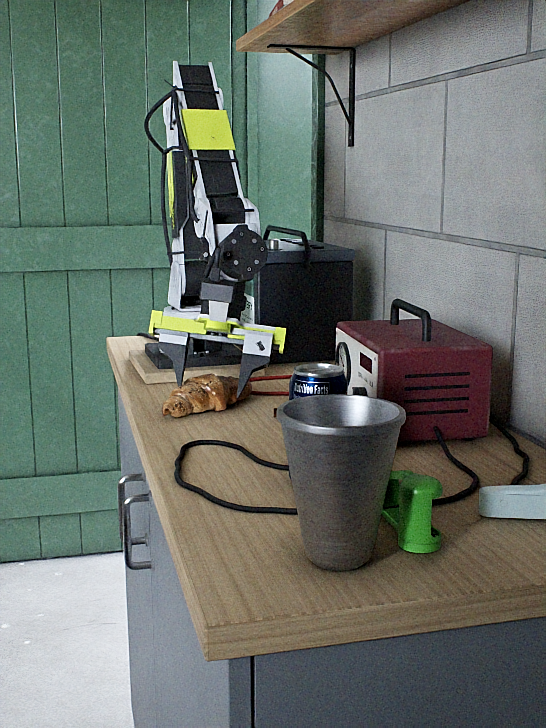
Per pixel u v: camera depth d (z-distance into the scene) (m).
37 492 2.759
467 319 1.223
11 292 2.631
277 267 1.457
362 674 0.678
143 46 2.575
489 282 1.155
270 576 0.711
